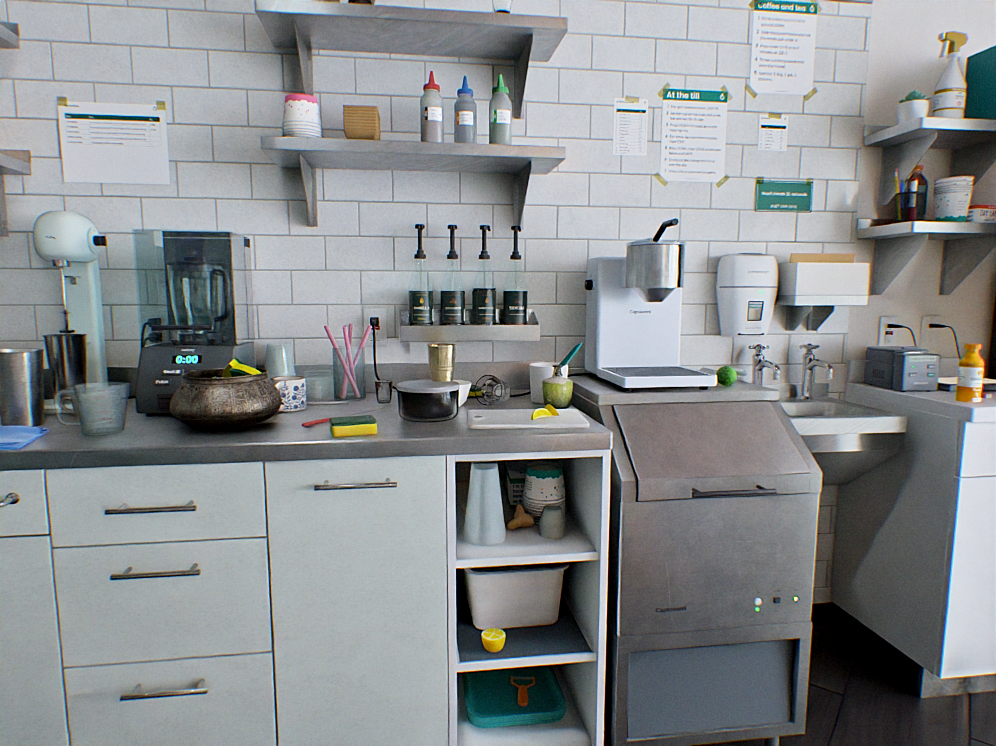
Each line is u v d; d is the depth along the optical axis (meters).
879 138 2.007
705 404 1.629
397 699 1.418
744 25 1.978
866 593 2.101
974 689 1.912
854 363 2.159
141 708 1.339
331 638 1.378
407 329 1.842
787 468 1.494
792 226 2.085
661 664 1.529
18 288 1.780
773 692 1.578
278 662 1.368
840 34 2.026
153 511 1.248
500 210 1.943
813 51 2.019
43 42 1.712
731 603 1.515
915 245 1.983
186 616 1.327
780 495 1.497
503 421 1.457
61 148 1.747
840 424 1.797
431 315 1.877
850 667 2.044
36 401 1.437
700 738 1.550
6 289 1.776
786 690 1.582
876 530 2.052
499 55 1.850
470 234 1.940
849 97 2.057
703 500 1.470
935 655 1.830
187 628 1.331
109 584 1.297
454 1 1.848
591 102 1.941
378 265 1.913
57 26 1.712
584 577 1.580
